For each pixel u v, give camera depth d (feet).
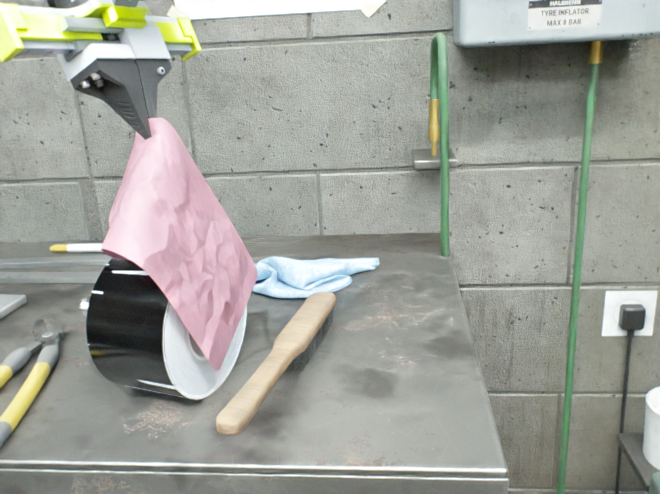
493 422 1.653
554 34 2.636
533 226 3.272
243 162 3.314
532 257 3.325
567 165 3.167
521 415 3.636
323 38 3.085
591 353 3.467
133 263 1.751
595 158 3.133
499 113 3.109
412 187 3.268
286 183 3.327
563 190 3.198
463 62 3.049
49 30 1.479
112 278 1.730
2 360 2.142
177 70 3.192
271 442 1.619
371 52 3.076
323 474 1.528
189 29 1.876
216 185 3.367
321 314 2.102
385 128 3.186
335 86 3.144
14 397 1.903
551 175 3.179
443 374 1.900
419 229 3.336
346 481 1.521
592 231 3.253
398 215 3.323
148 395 1.873
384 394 1.810
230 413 1.528
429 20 3.002
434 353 2.029
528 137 3.132
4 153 3.425
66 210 3.499
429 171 3.238
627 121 3.063
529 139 3.135
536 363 3.518
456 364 1.954
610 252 3.279
